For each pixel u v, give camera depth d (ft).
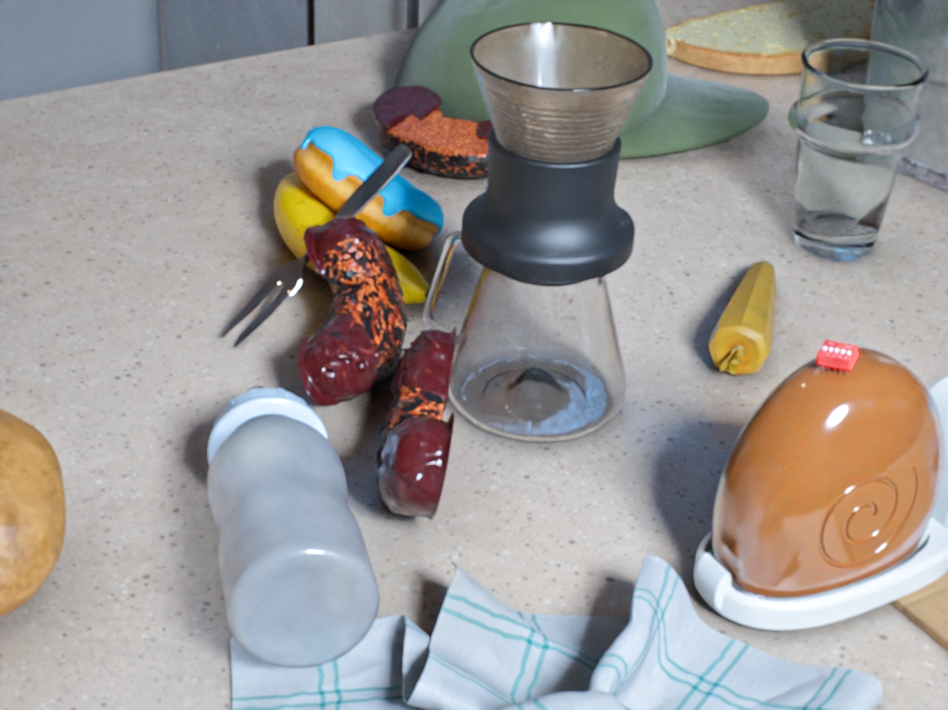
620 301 3.034
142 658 2.167
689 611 2.251
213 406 2.680
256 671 2.151
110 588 2.284
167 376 2.749
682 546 2.425
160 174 3.398
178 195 3.319
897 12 3.474
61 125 3.585
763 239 3.274
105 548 2.358
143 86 3.786
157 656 2.172
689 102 3.656
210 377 2.753
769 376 2.838
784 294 3.087
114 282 3.009
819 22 4.224
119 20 9.615
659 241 3.244
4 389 2.693
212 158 3.473
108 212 3.243
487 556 2.385
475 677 2.078
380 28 7.255
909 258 3.236
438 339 2.558
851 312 3.041
